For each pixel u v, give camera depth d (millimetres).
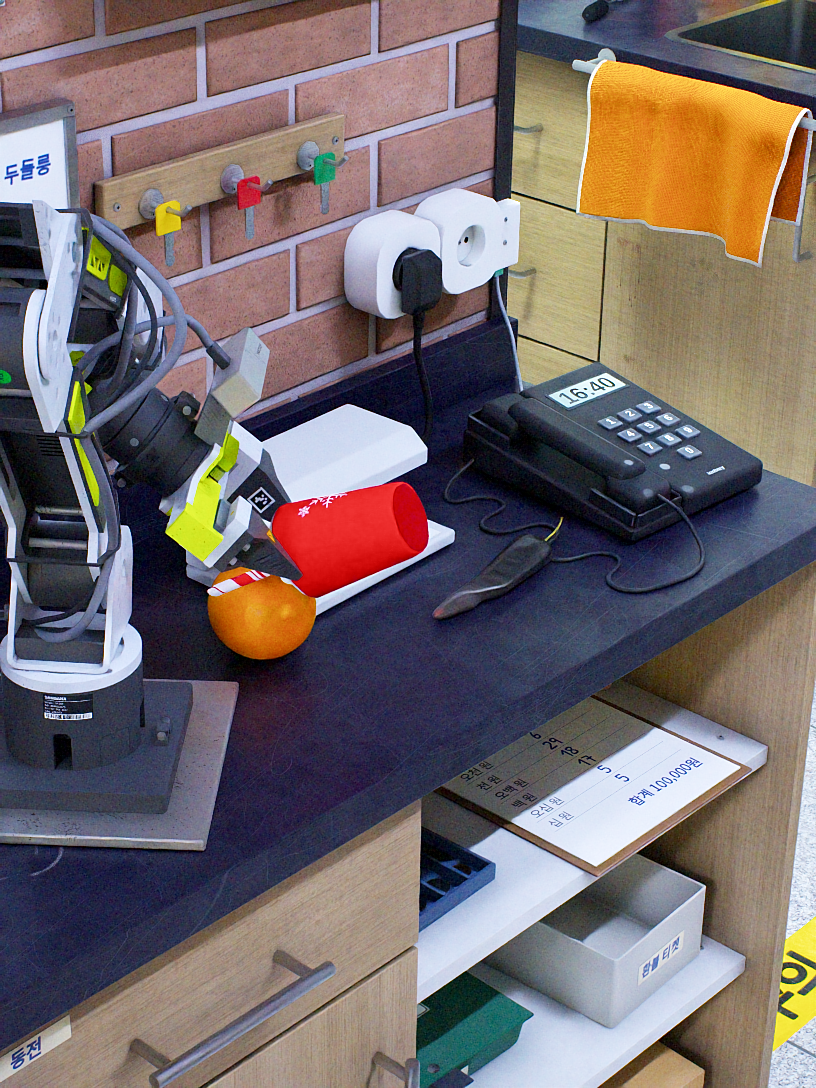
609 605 1748
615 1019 2062
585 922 2201
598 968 2045
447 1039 1994
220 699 1598
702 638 2066
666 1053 2236
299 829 1475
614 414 1958
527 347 3544
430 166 1978
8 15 1585
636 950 2051
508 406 1928
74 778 1479
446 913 1822
